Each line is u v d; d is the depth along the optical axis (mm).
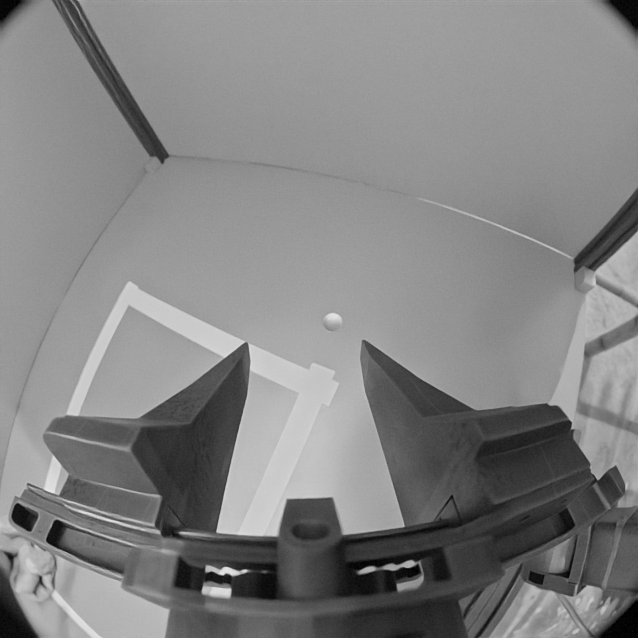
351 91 316
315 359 374
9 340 379
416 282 393
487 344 348
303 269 424
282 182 498
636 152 167
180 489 61
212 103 410
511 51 175
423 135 335
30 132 288
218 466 86
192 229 488
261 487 323
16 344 397
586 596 554
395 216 438
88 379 410
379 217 441
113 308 454
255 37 272
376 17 207
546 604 619
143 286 459
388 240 424
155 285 455
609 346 871
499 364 336
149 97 424
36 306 430
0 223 305
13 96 219
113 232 530
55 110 312
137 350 416
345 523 294
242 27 259
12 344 387
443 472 61
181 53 315
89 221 496
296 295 411
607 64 115
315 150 444
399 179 429
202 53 311
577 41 119
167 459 57
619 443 841
